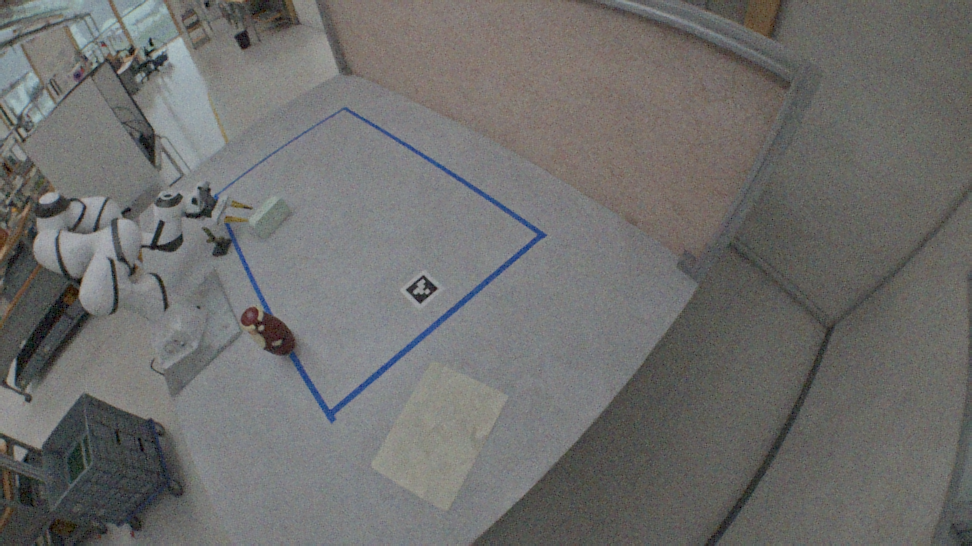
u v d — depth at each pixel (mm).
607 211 983
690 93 577
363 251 980
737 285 1742
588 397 725
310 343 844
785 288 1676
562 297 854
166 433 1533
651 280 856
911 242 873
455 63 1038
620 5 516
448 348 811
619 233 939
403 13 1022
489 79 983
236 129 3172
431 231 995
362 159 1203
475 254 941
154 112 4311
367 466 683
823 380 1223
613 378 740
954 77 364
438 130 1249
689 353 1582
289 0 4741
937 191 660
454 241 969
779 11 884
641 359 755
